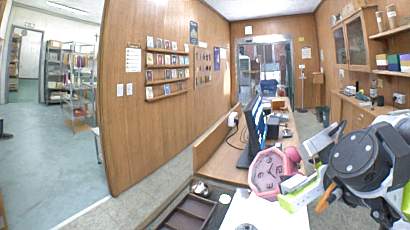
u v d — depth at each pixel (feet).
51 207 1.774
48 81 9.543
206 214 1.054
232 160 2.197
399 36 2.701
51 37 11.006
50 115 7.389
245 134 3.221
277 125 2.811
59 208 1.856
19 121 5.043
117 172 3.423
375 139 0.280
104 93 3.800
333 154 0.387
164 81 6.226
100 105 3.697
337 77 7.868
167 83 6.609
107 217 2.166
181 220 0.956
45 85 9.666
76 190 2.694
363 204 0.244
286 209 0.401
